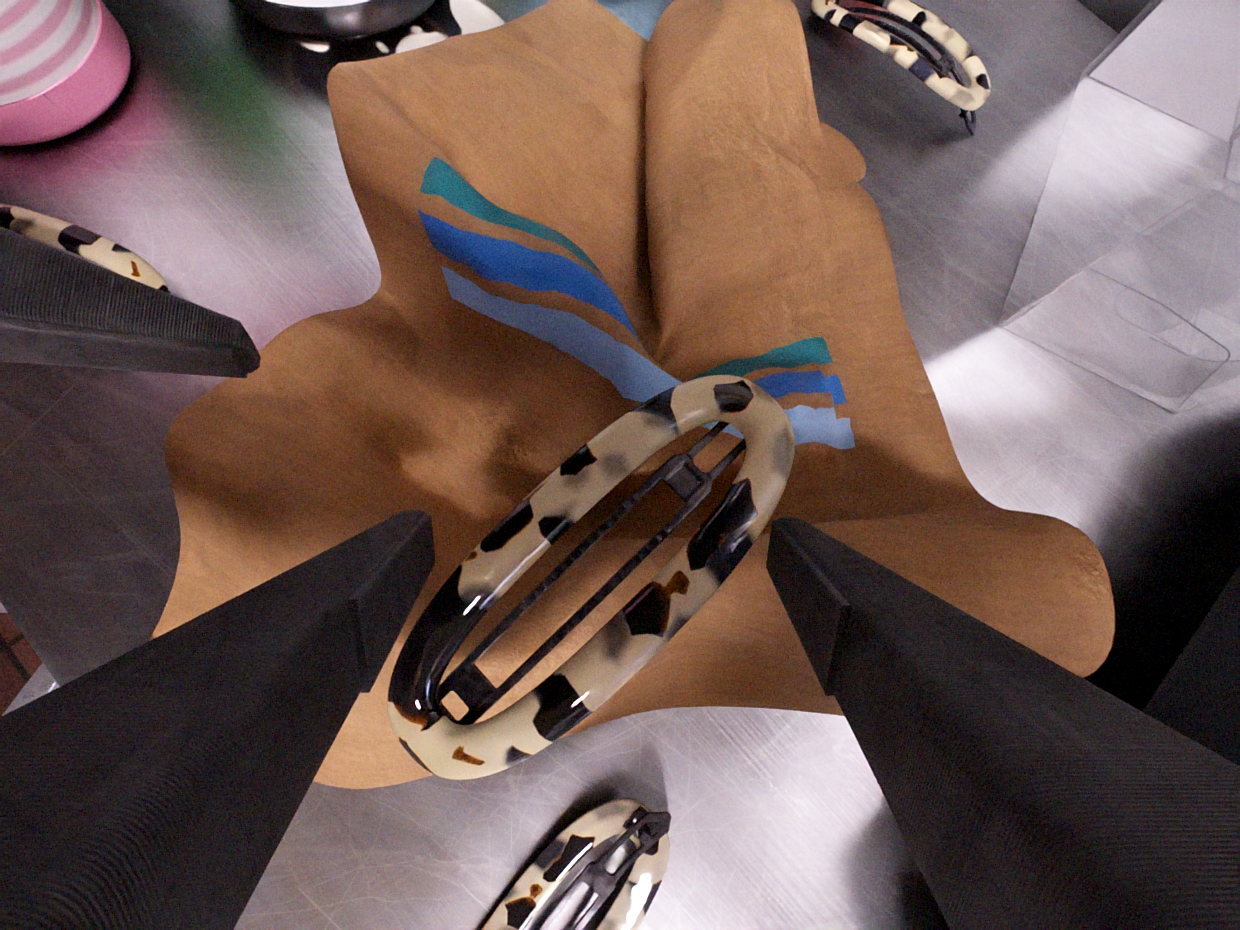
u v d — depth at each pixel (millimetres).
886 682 60
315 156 204
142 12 213
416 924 146
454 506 169
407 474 168
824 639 74
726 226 176
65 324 68
